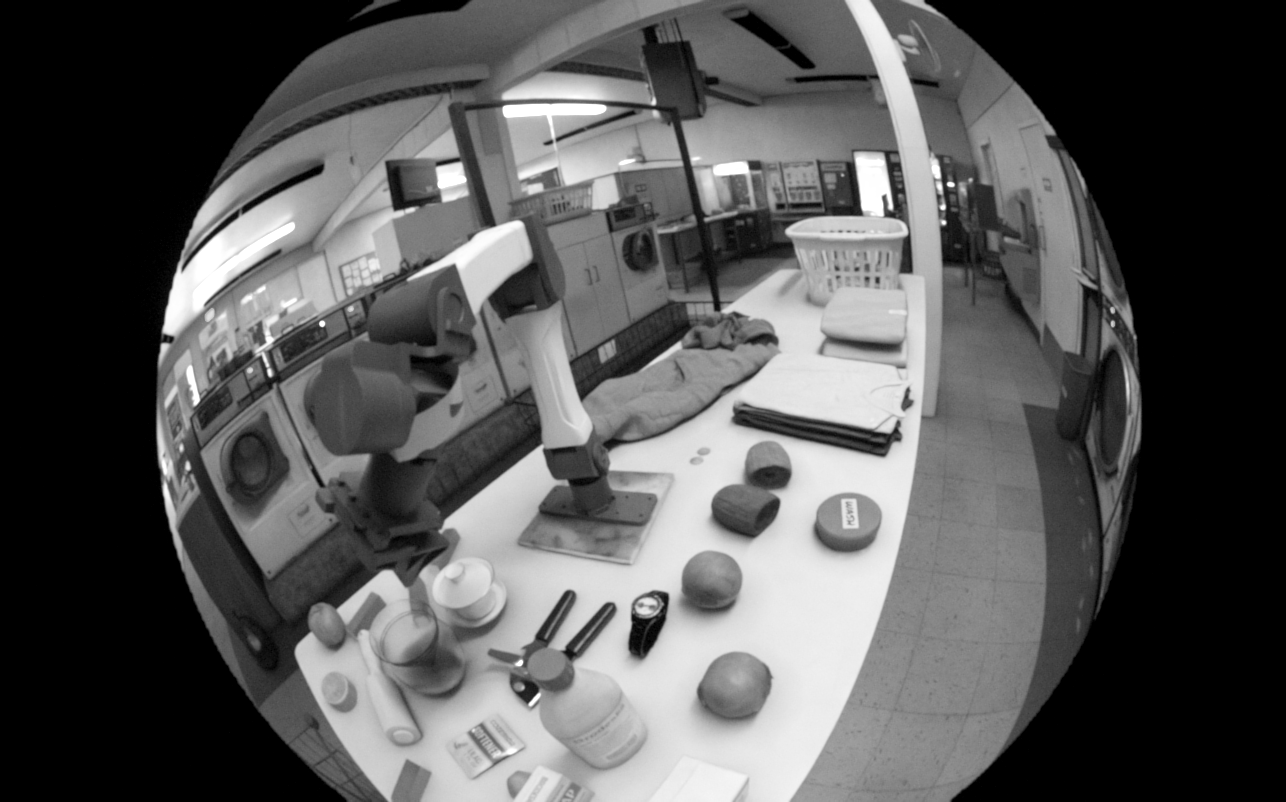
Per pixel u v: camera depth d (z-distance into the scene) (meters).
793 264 6.188
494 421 2.651
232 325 5.563
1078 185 0.750
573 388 0.621
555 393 0.584
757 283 5.424
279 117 1.190
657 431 0.900
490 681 0.451
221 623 1.211
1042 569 1.027
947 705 0.801
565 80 3.949
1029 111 0.979
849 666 0.387
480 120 2.958
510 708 0.413
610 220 3.412
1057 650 0.624
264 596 1.413
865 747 0.811
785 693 0.382
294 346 1.608
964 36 1.026
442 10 1.161
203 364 4.886
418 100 2.773
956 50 1.708
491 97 2.767
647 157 8.252
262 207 2.798
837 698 0.355
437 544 0.338
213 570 1.053
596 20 1.975
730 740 0.345
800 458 0.749
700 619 0.503
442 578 0.552
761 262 6.642
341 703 0.361
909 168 1.588
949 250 5.240
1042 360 2.347
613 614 0.527
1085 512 1.075
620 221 3.524
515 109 4.485
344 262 7.981
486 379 2.690
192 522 0.950
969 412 2.091
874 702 0.947
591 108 5.542
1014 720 0.509
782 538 0.595
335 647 0.485
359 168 2.175
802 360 0.973
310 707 0.986
